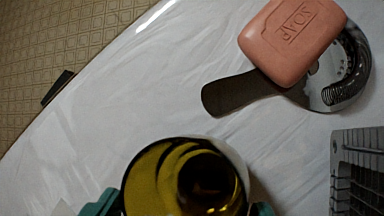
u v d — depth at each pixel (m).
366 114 0.190
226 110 0.222
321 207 0.193
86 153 0.258
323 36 0.180
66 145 0.266
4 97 1.313
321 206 0.193
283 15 0.190
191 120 0.232
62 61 1.197
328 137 0.198
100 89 0.261
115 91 0.256
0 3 1.455
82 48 1.170
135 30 0.257
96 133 0.257
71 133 0.266
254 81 0.218
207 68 0.233
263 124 0.215
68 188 0.261
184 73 0.238
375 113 0.187
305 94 0.205
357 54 0.182
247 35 0.199
